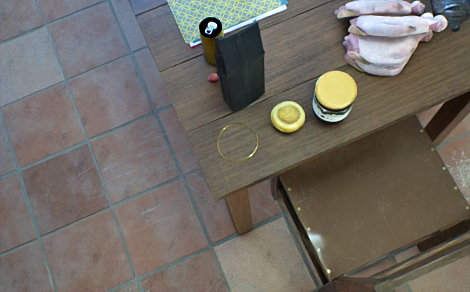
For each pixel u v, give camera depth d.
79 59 2.150
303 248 1.854
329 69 1.246
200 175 1.963
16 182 1.995
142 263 1.871
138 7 1.332
